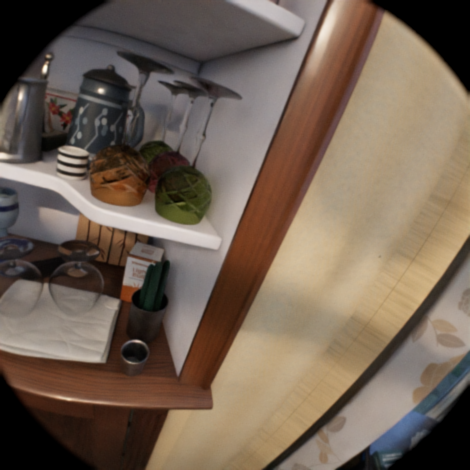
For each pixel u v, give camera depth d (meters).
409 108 0.259
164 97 0.485
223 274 0.300
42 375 0.304
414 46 0.223
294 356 0.439
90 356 0.346
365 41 0.195
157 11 0.255
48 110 0.369
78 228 0.549
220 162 0.339
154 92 0.476
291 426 0.527
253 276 0.303
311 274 0.348
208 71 0.426
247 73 0.302
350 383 0.439
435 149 0.294
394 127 0.267
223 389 0.443
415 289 0.360
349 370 0.436
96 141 0.341
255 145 0.269
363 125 0.258
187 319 0.382
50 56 0.322
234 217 0.291
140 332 0.414
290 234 0.307
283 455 0.814
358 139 0.265
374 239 0.344
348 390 0.653
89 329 0.392
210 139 0.379
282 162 0.246
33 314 0.368
